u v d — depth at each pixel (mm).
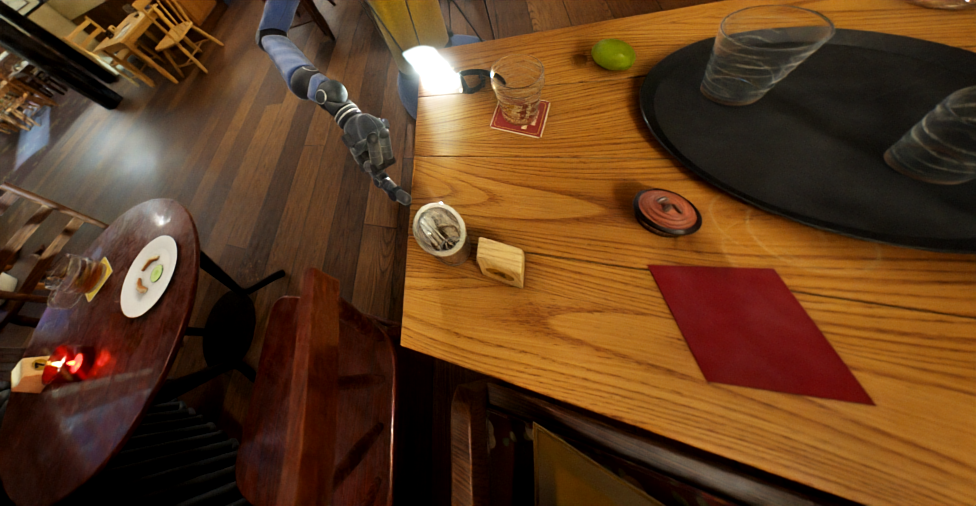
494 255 454
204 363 1344
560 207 512
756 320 356
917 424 283
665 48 590
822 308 342
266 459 700
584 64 644
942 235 333
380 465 611
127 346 742
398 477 878
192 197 2089
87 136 3754
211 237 1782
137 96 3805
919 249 325
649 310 399
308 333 379
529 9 1728
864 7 488
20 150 4738
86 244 2331
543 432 497
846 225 366
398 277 1197
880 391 300
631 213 466
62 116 4820
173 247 862
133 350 726
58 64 3453
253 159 2037
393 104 1763
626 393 368
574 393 386
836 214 374
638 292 413
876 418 293
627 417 357
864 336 321
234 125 2395
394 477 598
